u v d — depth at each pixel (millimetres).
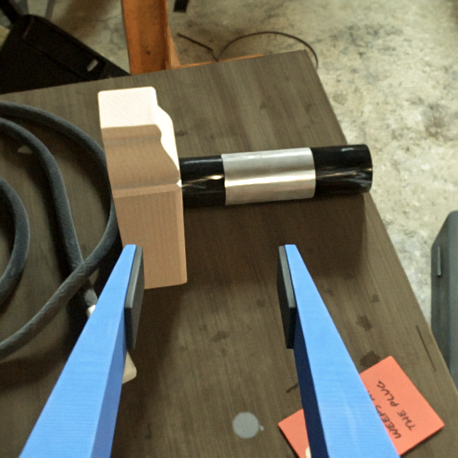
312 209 381
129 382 323
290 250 197
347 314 346
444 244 1213
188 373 326
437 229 1343
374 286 355
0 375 323
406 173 1417
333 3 1704
